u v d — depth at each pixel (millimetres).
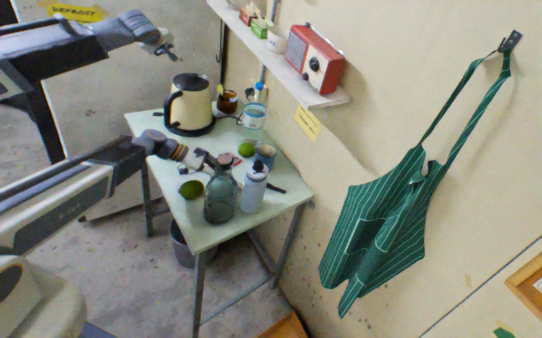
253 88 1263
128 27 753
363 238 989
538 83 579
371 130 914
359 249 1033
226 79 1550
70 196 568
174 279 1513
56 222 554
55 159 1254
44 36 644
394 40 785
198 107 1138
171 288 1481
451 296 843
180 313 1422
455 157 693
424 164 807
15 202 509
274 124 1309
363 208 906
